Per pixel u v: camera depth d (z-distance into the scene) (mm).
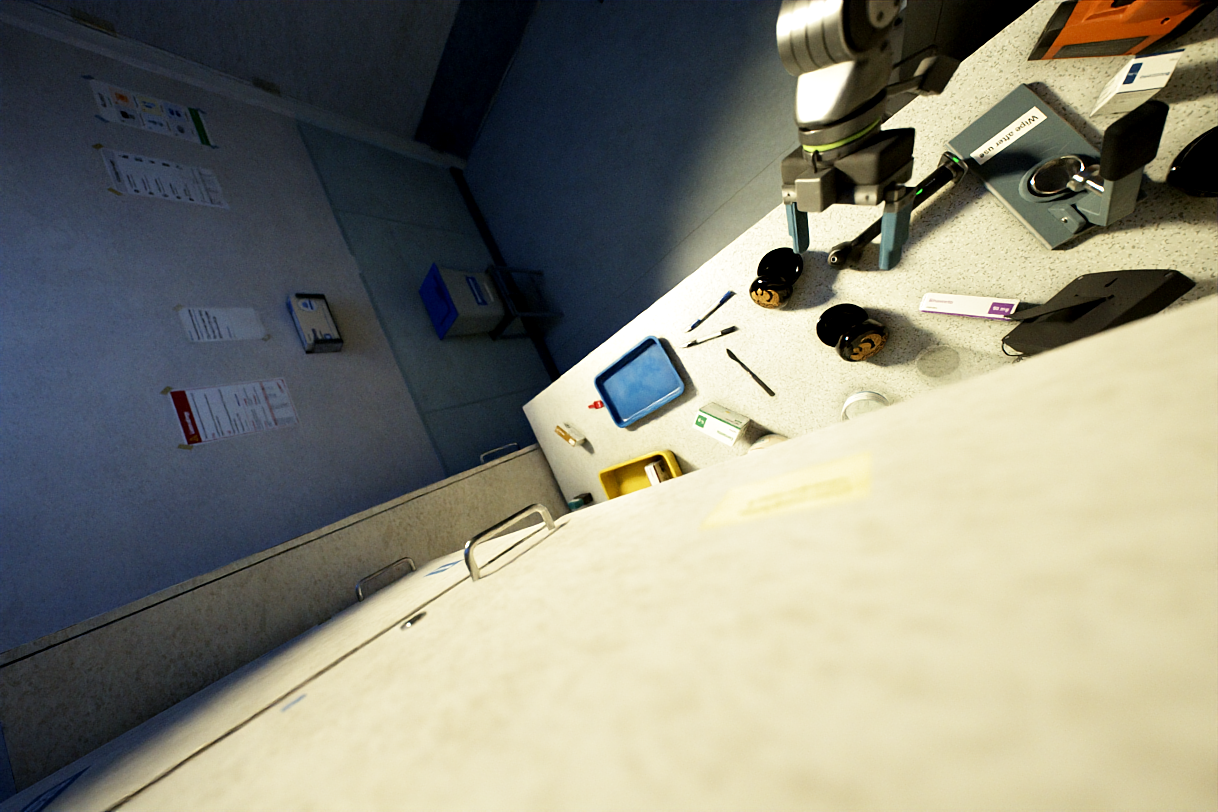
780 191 1419
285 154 1765
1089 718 50
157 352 1165
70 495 941
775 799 59
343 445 1407
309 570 767
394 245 1973
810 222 661
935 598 81
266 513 1178
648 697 94
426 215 2232
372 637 339
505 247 2513
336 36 1675
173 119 1490
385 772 118
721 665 93
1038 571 75
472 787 93
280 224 1605
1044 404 145
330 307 1598
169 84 1539
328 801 118
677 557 173
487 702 129
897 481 142
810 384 717
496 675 146
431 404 1726
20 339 993
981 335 554
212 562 1056
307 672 323
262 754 185
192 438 1135
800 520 149
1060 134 464
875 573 98
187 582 652
